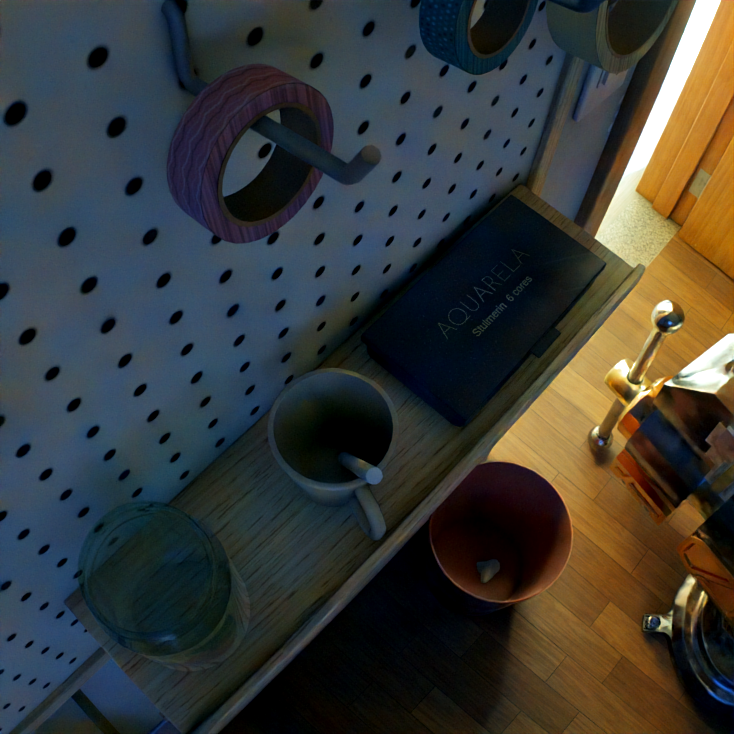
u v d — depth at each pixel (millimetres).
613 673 1369
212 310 300
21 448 252
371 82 278
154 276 254
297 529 387
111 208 213
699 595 1392
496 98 378
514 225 457
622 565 1470
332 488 334
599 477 1554
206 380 335
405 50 281
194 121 180
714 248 1781
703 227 1764
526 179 507
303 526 388
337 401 378
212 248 271
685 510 1529
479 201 462
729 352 1134
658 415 1265
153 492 367
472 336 421
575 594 1439
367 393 364
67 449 278
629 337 1712
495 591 1401
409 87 303
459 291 433
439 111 339
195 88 194
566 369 1665
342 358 433
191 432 358
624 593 1444
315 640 1375
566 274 444
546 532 1305
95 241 217
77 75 169
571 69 416
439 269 439
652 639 1402
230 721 1293
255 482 397
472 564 1422
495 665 1370
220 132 176
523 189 498
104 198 208
